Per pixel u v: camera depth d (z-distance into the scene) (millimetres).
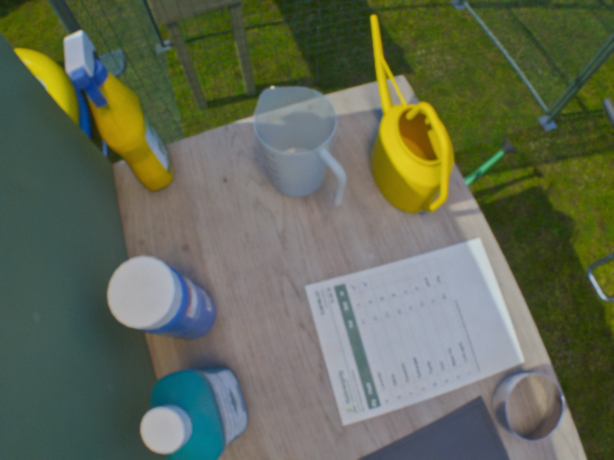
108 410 354
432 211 546
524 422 493
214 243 588
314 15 1907
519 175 1581
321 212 605
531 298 1396
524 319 545
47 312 312
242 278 570
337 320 547
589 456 1179
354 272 572
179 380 342
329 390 516
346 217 602
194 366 526
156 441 275
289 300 559
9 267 275
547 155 1620
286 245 587
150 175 570
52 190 392
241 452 487
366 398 510
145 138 504
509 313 549
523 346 531
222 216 603
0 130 307
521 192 1554
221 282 568
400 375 521
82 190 477
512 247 1471
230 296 561
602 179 1577
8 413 214
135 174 567
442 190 491
